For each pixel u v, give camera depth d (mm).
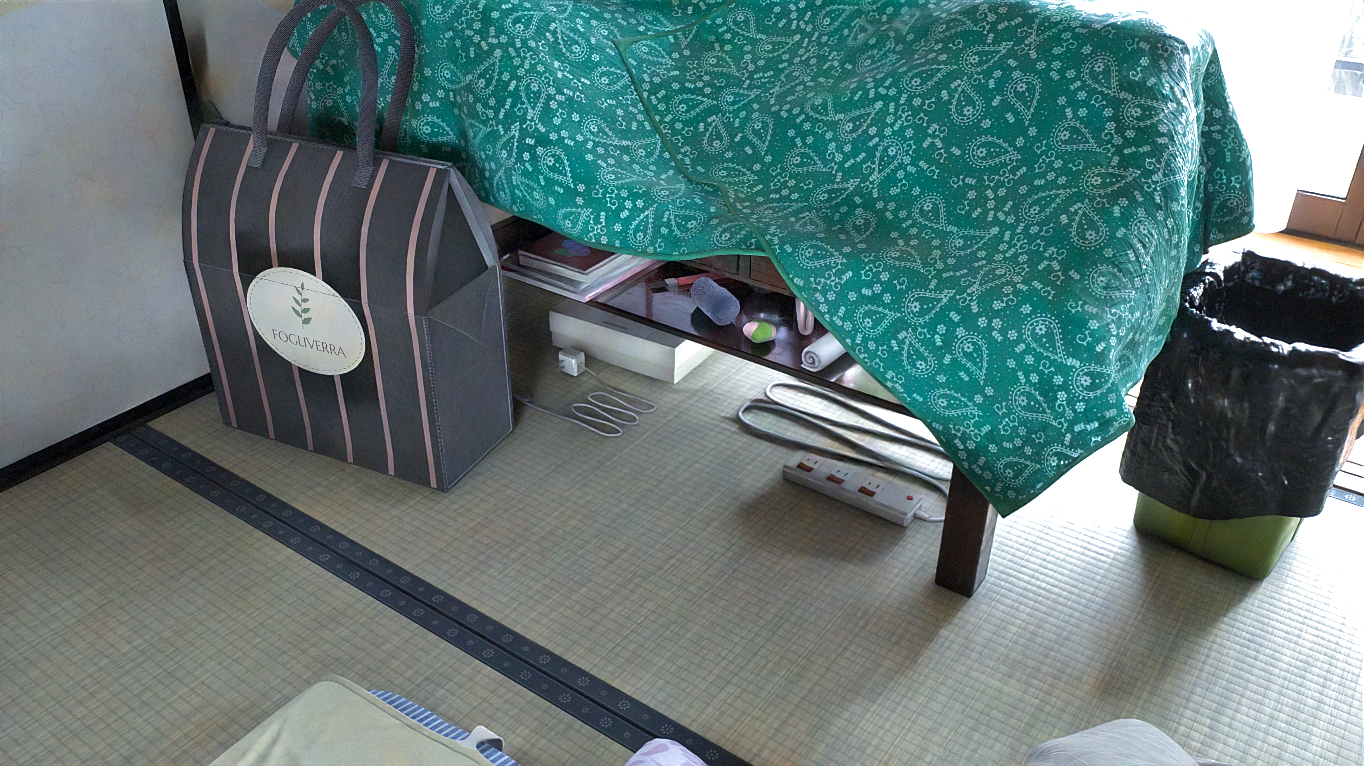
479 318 1582
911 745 1205
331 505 1569
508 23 1475
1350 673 1300
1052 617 1378
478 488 1605
